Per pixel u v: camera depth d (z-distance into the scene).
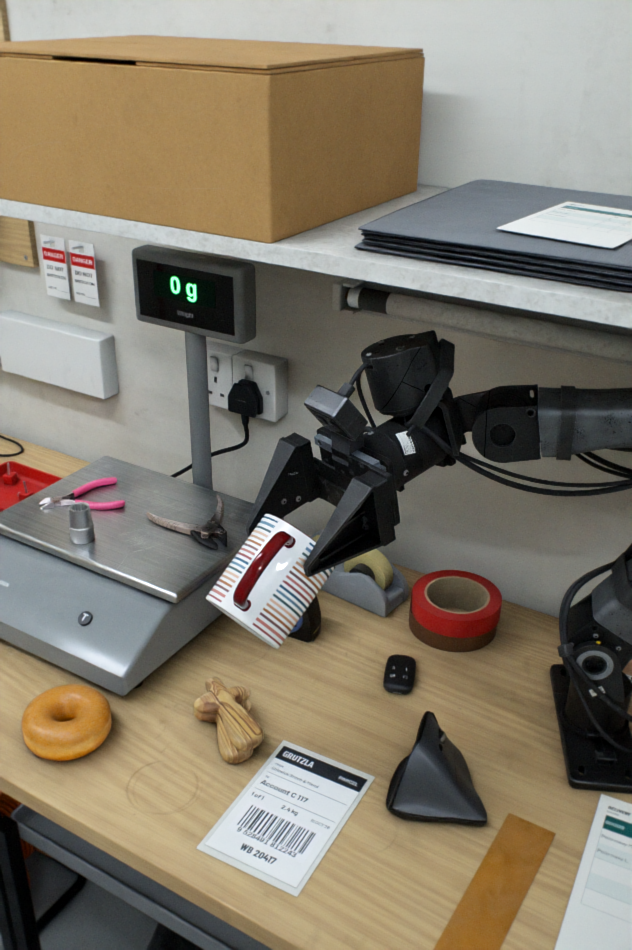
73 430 1.622
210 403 1.377
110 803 0.937
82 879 1.896
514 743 1.019
